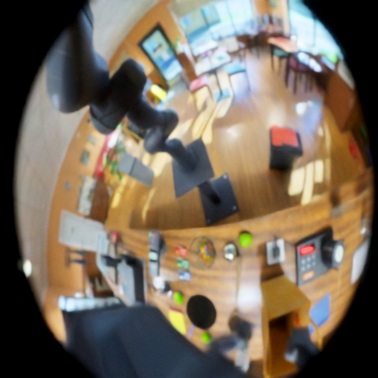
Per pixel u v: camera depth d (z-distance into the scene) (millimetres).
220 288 439
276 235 383
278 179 1156
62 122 1160
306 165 945
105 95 161
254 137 1479
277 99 1381
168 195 2032
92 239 3033
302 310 116
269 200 1165
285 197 1055
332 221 209
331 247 148
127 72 169
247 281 389
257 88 1669
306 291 207
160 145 537
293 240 329
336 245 125
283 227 374
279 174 1161
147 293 630
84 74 60
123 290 683
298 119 1100
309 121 968
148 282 648
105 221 3650
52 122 673
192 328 410
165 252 650
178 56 2042
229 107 1891
